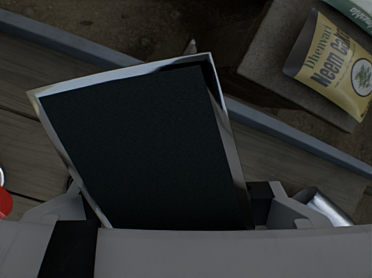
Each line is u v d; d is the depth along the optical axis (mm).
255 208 136
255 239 95
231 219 119
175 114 96
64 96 94
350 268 82
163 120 97
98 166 108
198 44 1307
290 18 887
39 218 110
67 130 101
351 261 85
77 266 74
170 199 115
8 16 314
